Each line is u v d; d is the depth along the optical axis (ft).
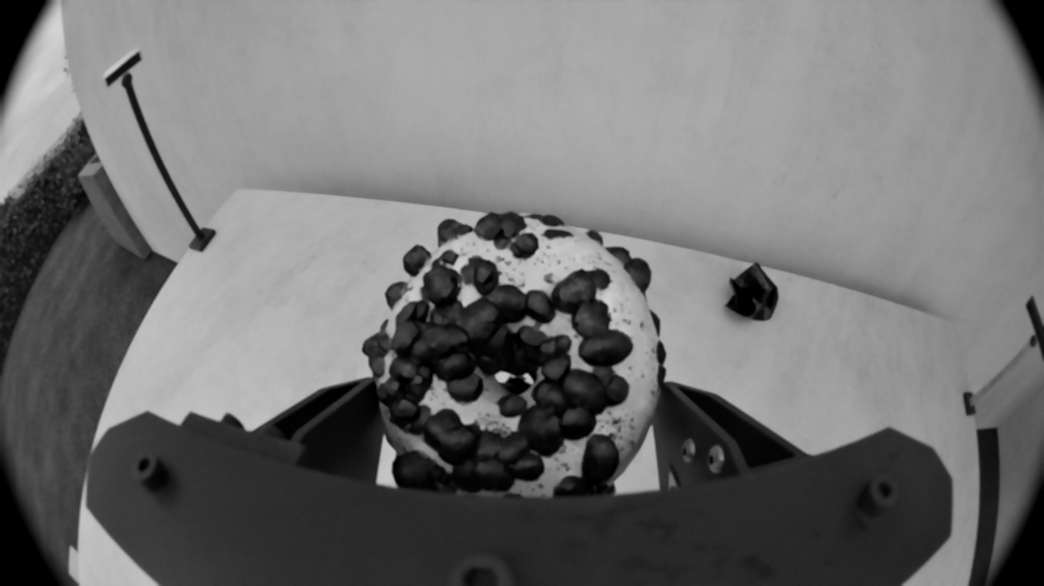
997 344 1.522
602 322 0.271
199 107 2.318
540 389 0.273
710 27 1.301
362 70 1.920
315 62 1.900
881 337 1.559
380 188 2.690
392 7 1.567
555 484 0.246
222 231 2.052
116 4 1.039
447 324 0.281
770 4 1.080
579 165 2.145
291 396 1.389
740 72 1.417
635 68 1.598
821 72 1.210
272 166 2.764
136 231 5.385
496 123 2.059
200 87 2.125
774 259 2.207
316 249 1.925
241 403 1.336
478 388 0.277
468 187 2.490
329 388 0.277
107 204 4.314
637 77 1.633
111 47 1.532
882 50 0.911
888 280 1.907
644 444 1.318
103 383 3.762
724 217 2.108
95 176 3.626
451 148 2.270
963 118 0.771
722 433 0.201
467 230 0.319
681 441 0.256
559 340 0.280
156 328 1.530
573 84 1.761
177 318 1.590
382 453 1.278
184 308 1.639
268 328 1.595
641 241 1.976
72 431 2.736
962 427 1.016
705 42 1.370
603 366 0.269
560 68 1.707
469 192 2.522
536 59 1.697
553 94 1.835
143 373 1.328
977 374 2.003
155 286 5.423
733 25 1.247
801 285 1.807
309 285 1.767
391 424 0.274
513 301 0.288
